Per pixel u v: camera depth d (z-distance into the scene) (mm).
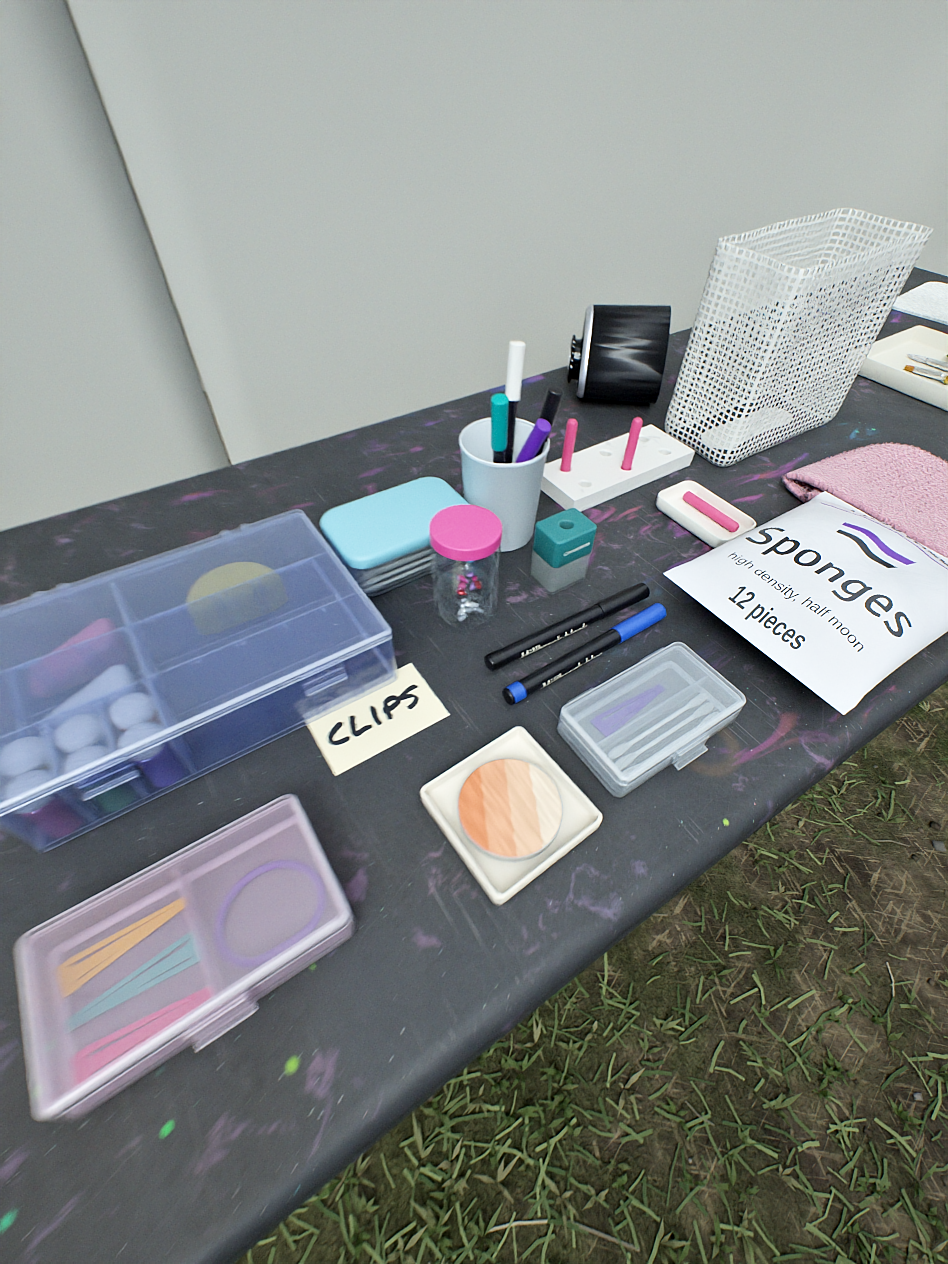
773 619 342
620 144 565
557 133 526
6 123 350
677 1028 856
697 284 742
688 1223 730
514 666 354
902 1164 771
